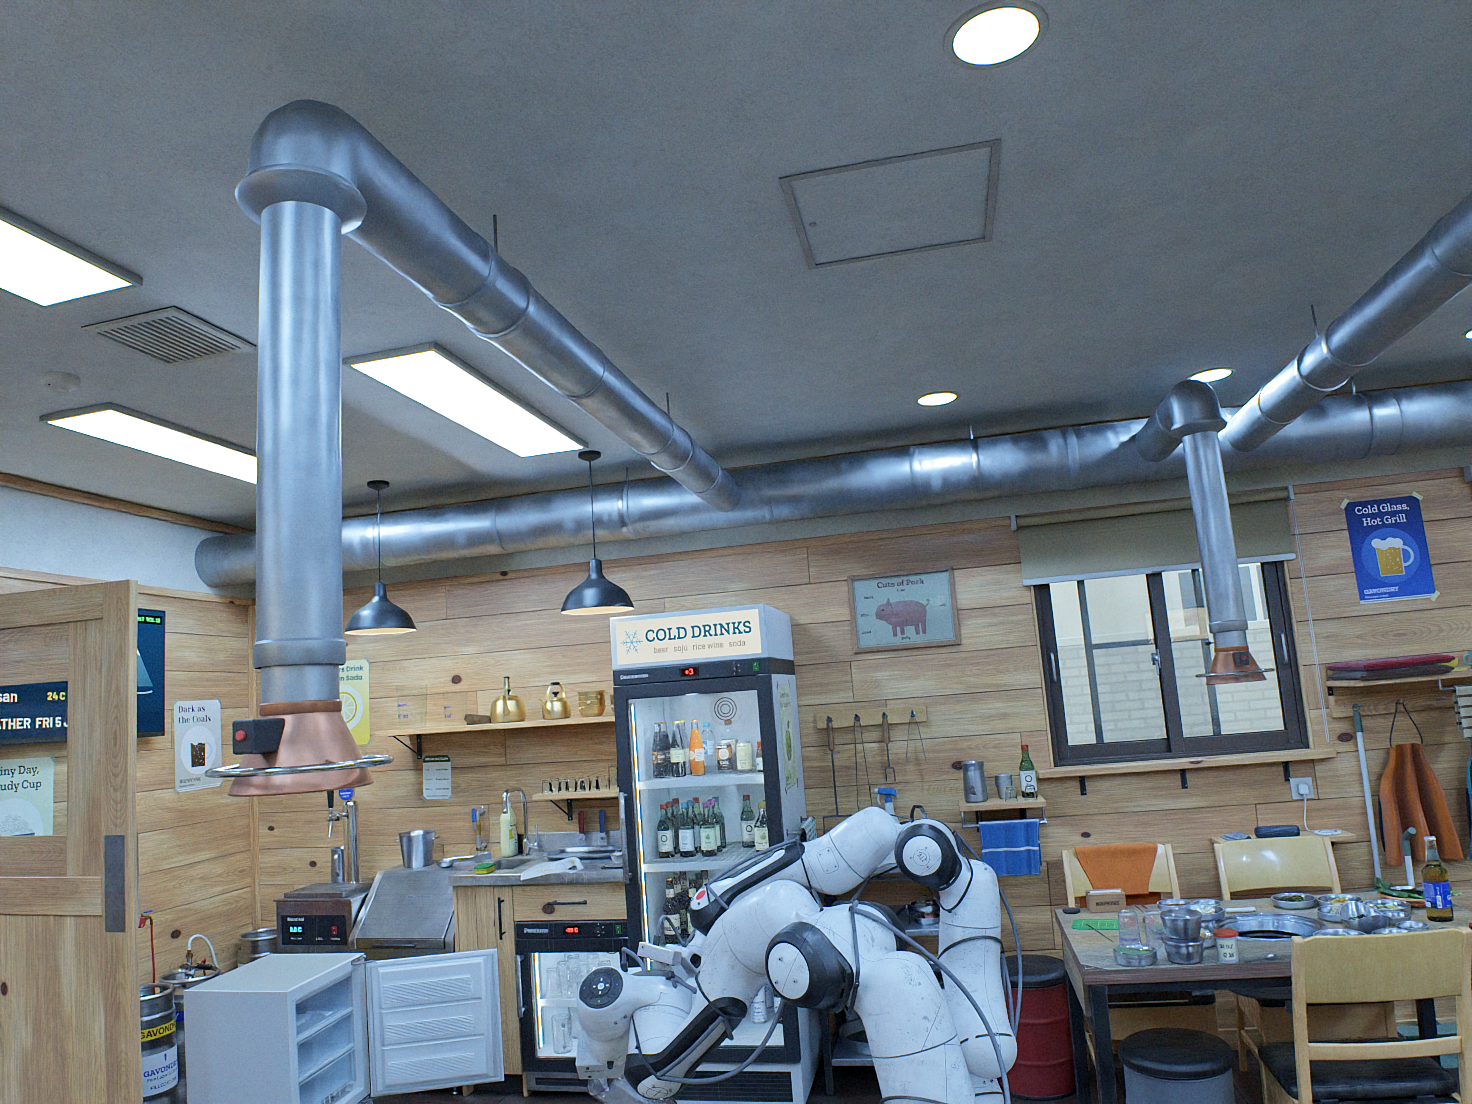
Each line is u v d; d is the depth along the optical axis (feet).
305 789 3.728
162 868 13.522
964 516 13.628
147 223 6.204
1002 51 5.151
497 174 6.045
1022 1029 11.127
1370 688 12.145
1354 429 11.408
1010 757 13.048
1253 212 7.249
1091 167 6.465
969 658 13.346
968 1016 5.240
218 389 9.402
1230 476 12.893
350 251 6.871
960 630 13.424
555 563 14.922
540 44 4.859
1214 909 9.873
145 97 4.940
